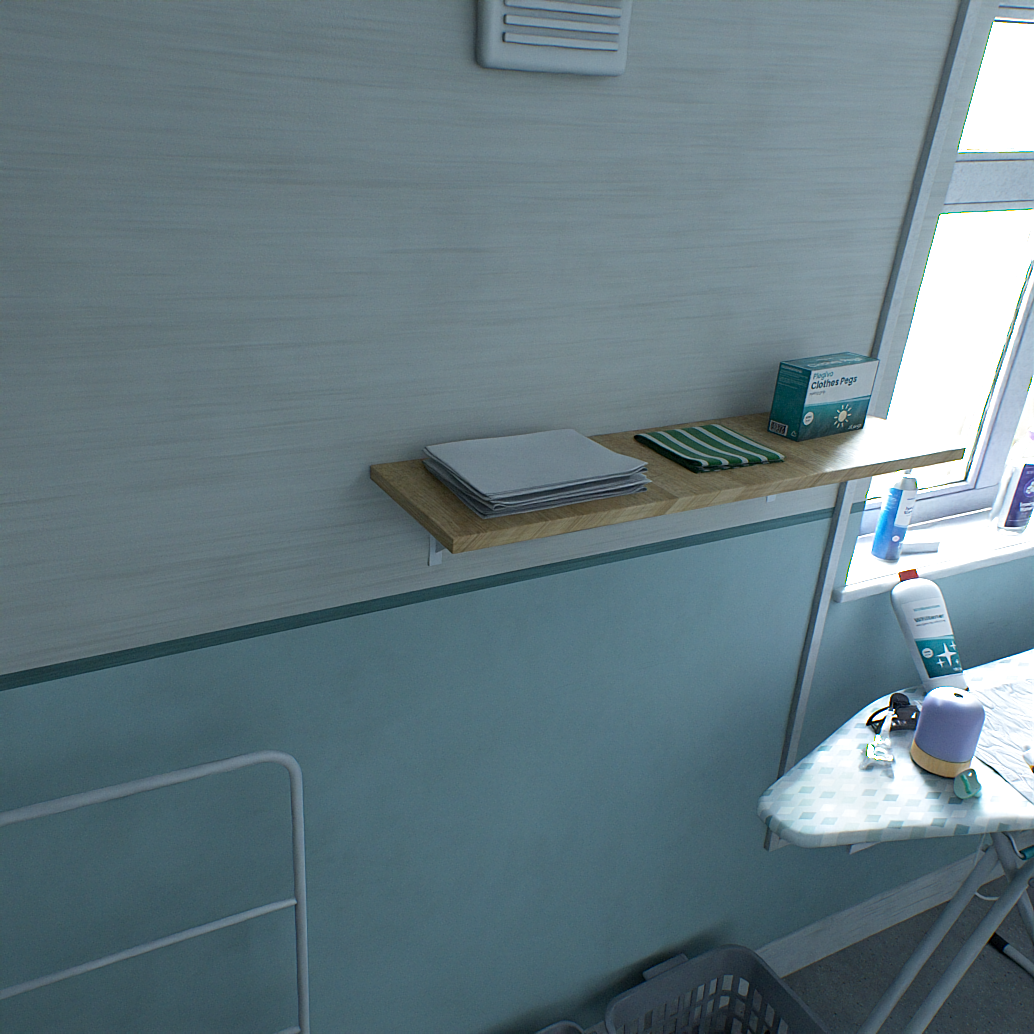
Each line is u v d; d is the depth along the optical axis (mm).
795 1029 1946
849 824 1483
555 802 1689
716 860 2012
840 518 1732
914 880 2464
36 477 1048
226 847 1372
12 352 990
